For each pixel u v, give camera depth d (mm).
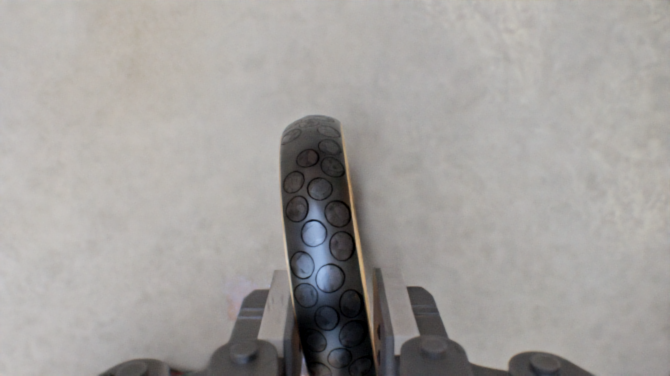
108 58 187
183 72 187
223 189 192
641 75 186
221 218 193
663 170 189
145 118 189
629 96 186
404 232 193
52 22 186
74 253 195
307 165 125
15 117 190
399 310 123
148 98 189
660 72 185
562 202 191
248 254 194
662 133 188
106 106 189
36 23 186
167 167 191
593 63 185
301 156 127
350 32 185
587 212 191
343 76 187
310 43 186
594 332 196
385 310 123
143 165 191
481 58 186
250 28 185
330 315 117
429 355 103
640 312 195
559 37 185
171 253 194
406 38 185
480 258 193
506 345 197
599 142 188
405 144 189
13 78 188
